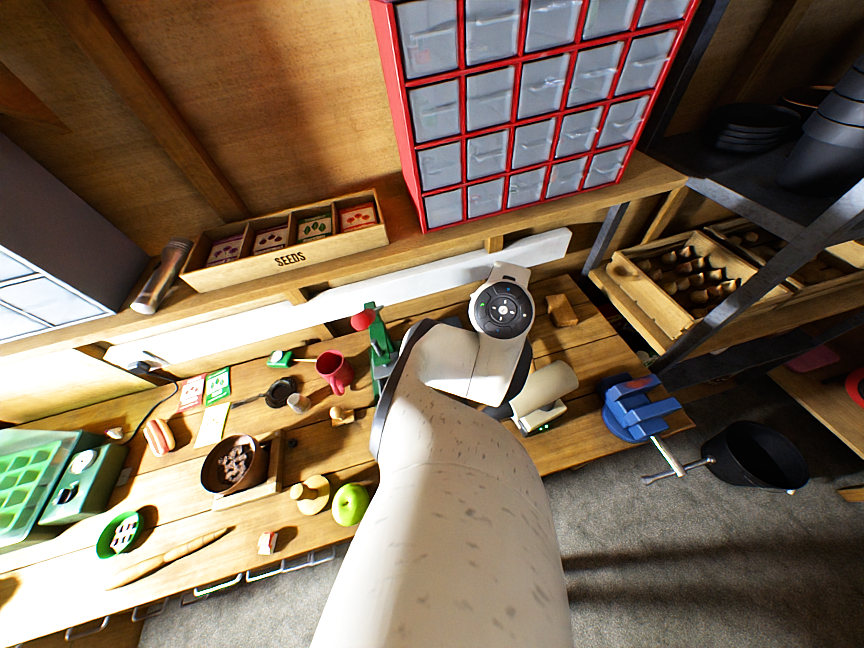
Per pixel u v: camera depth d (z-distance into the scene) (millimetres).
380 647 83
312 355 905
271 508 650
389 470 169
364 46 452
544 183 499
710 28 492
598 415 687
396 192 651
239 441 677
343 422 739
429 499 126
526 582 103
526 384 502
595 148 474
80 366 815
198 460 740
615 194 516
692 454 1349
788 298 753
